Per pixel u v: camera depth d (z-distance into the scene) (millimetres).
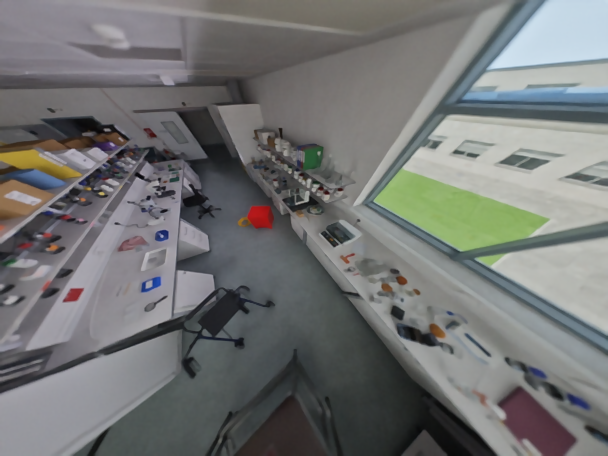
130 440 1120
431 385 993
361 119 1072
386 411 1191
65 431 729
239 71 1628
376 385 1297
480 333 984
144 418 1195
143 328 1054
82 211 1439
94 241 1466
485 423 720
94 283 1305
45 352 967
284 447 710
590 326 805
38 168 1286
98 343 996
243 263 2270
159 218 1873
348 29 618
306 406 1220
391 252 1491
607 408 719
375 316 1263
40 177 1196
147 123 4002
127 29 547
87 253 1354
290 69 1457
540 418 717
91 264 1359
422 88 716
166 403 1251
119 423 1180
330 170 1659
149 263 1463
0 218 933
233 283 2033
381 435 1109
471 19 521
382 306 1121
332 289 1937
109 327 1064
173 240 1693
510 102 688
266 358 1448
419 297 1163
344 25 579
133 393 1017
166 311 1134
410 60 703
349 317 1692
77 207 1495
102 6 406
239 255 2385
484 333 983
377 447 1072
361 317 1689
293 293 1911
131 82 2351
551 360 777
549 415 723
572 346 766
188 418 1190
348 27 598
